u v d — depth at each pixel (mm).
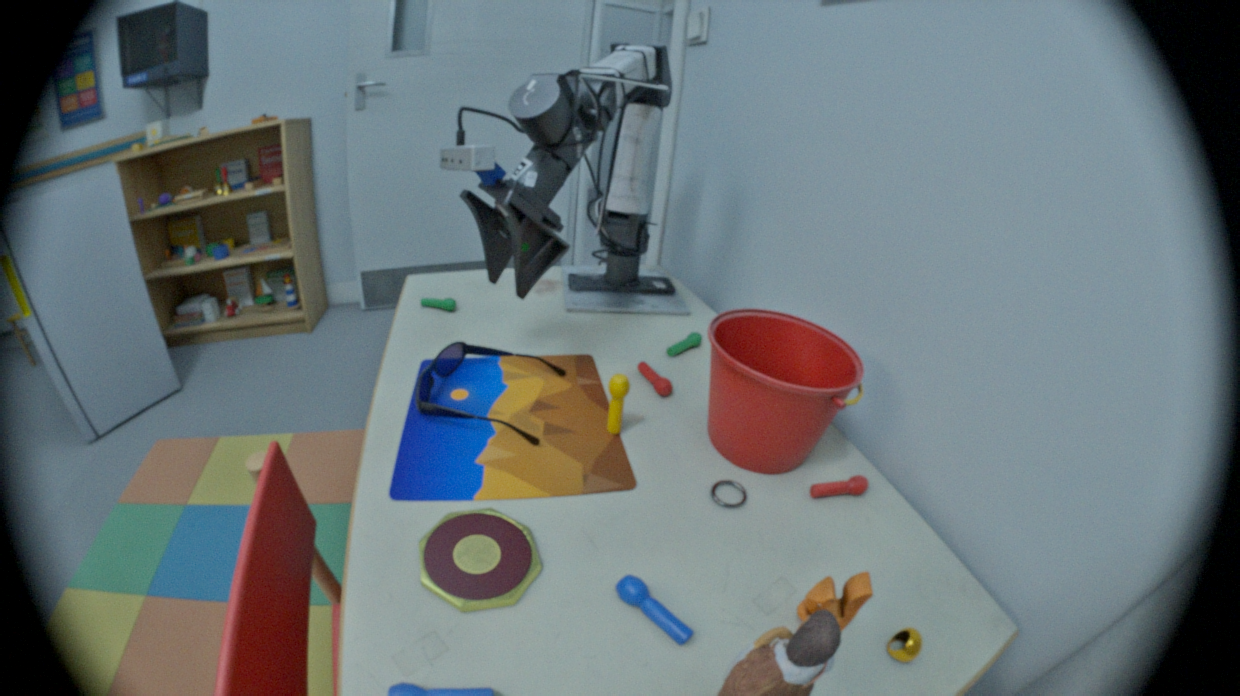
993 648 233
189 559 648
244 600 208
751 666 163
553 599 301
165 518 711
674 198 984
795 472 445
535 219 436
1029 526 275
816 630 147
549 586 311
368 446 417
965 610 273
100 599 463
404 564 305
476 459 423
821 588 261
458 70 1479
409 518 348
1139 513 172
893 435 464
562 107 401
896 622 275
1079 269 227
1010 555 291
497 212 503
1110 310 203
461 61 1462
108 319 828
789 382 515
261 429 1093
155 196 1210
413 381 529
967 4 255
